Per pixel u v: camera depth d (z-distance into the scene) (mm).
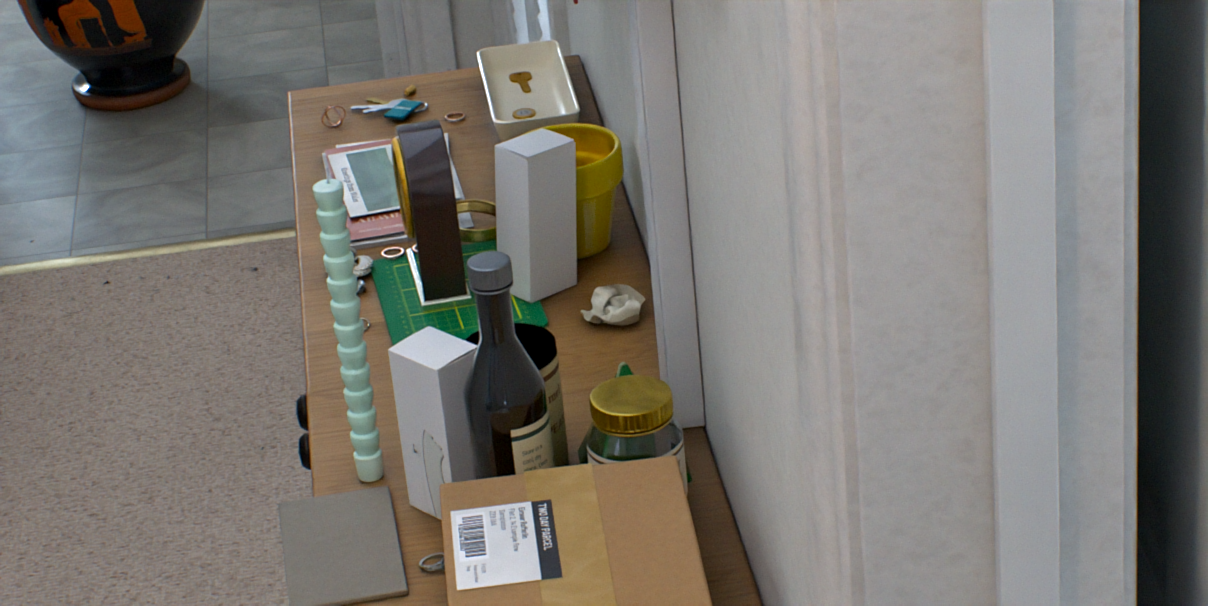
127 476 3824
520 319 2281
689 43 1871
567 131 2410
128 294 4348
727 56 1684
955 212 1333
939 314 1358
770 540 1801
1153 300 1590
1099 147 1327
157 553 3632
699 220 1957
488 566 1788
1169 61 1487
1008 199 1320
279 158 4786
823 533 1448
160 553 3631
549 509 1846
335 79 5097
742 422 1865
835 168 1319
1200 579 1496
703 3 1765
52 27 4920
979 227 1338
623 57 2363
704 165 1881
